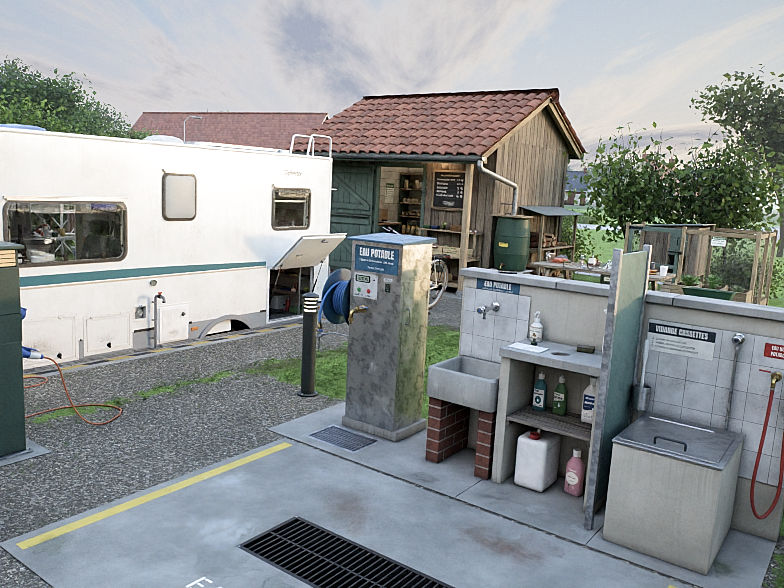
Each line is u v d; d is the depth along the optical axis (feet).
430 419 13.696
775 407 11.000
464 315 14.364
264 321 25.790
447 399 13.263
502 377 12.654
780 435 10.995
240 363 20.348
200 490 12.001
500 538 10.897
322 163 27.172
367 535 10.776
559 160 42.077
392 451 14.226
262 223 25.024
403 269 14.206
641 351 12.236
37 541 10.065
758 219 42.016
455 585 9.540
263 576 9.510
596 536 11.115
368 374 14.985
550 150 40.805
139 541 10.232
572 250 42.211
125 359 20.107
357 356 15.125
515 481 12.878
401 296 14.283
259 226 24.925
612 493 10.847
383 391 14.777
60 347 19.391
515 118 35.719
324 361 21.079
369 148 37.139
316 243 25.403
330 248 26.532
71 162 18.931
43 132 18.178
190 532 10.573
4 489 11.656
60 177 18.739
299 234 26.672
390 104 43.760
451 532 11.008
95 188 19.609
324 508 11.590
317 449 14.161
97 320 20.205
